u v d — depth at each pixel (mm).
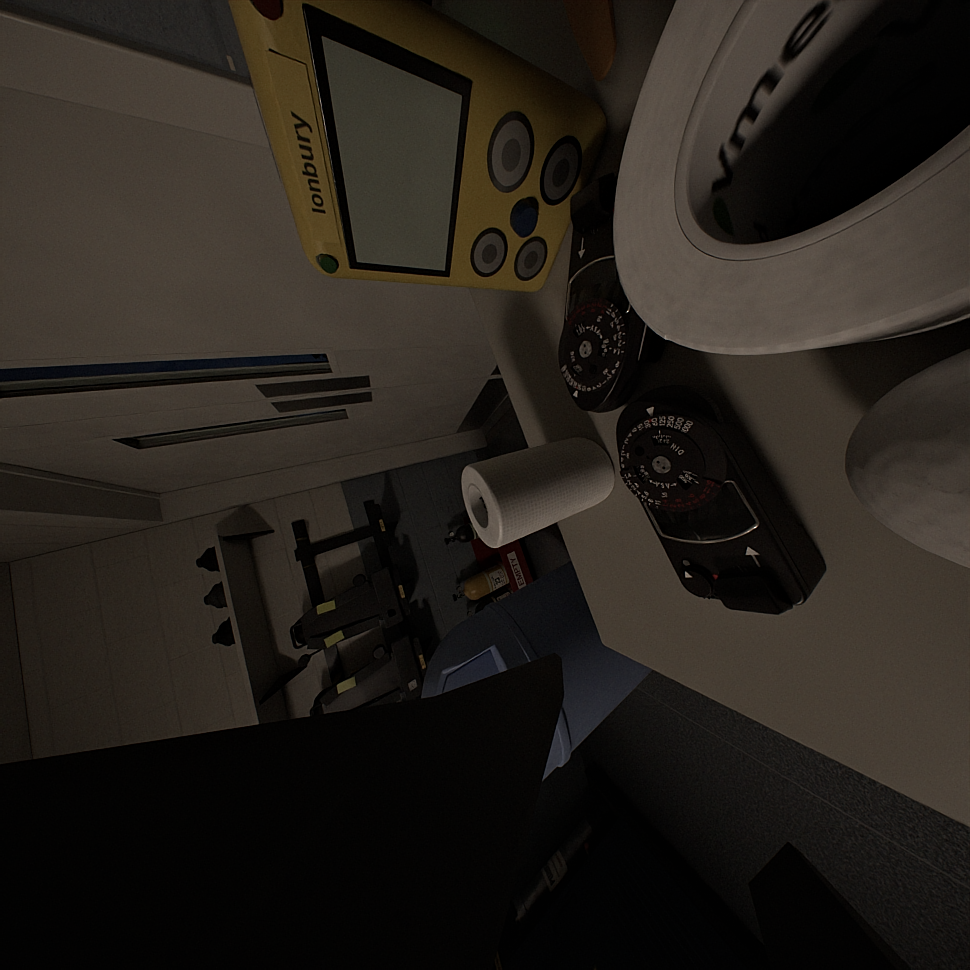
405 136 75
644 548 134
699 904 1255
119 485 1200
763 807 969
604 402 109
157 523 1388
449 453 2135
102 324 565
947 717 66
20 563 1247
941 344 54
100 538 1345
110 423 835
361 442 1690
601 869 1476
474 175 90
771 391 79
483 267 118
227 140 391
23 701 1155
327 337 805
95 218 419
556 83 83
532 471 118
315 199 79
